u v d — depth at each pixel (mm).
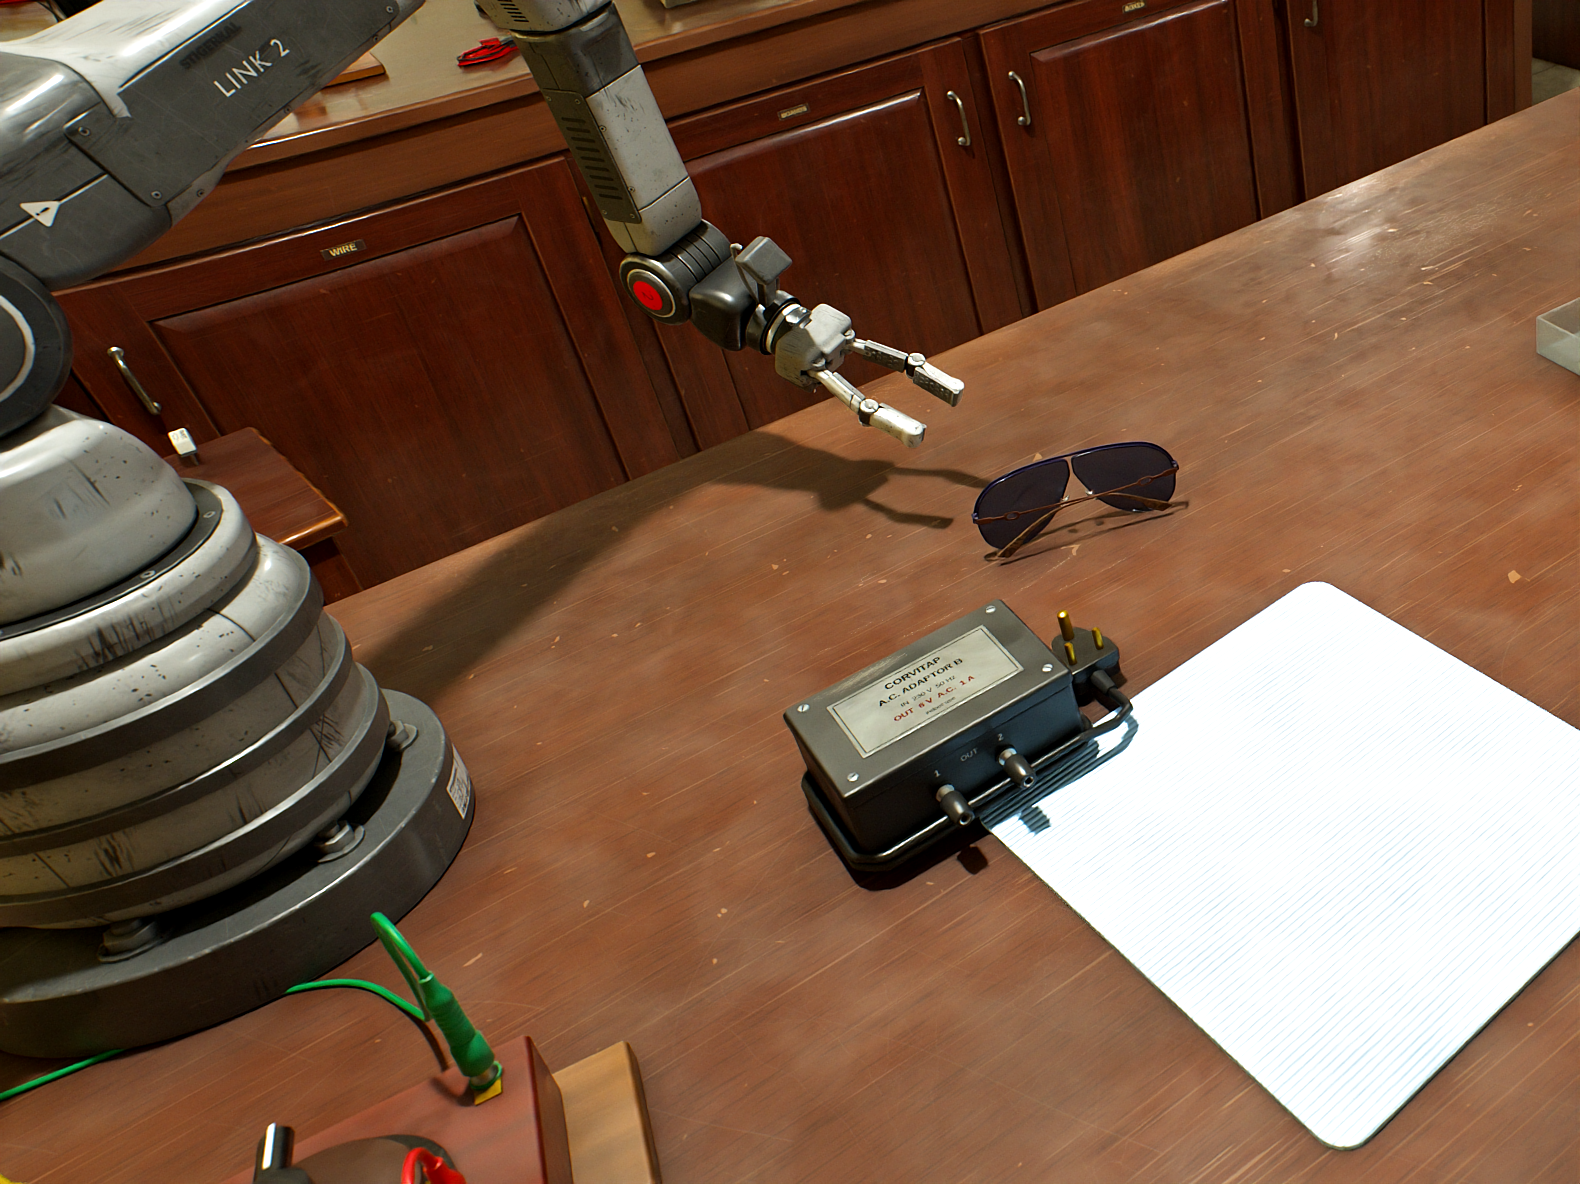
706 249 1062
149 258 1938
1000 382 1261
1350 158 3116
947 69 2484
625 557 1096
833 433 1216
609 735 937
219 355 2005
